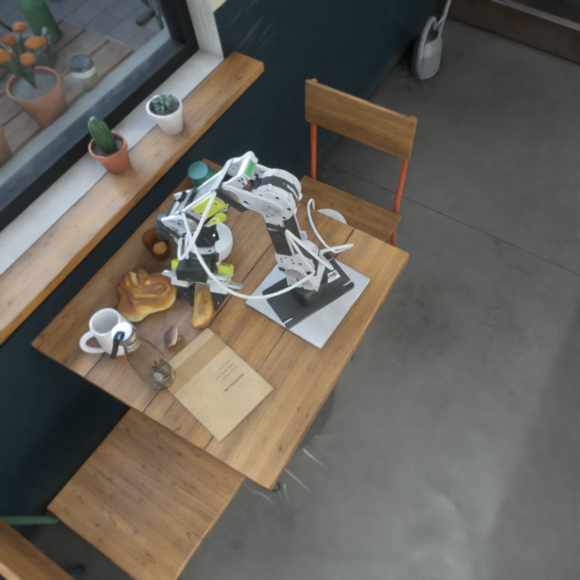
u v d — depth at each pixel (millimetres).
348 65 2416
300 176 2472
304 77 2102
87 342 1316
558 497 1888
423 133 2726
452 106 2827
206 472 1453
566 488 1903
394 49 2841
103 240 1485
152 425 1510
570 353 2157
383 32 2610
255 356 1311
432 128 2745
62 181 1367
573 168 2641
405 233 2420
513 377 2100
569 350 2164
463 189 2555
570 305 2265
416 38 3077
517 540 1816
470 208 2500
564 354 2154
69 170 1385
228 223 1502
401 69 2957
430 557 1783
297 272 1240
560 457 1955
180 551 1358
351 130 1709
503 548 1803
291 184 1049
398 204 1878
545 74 2973
